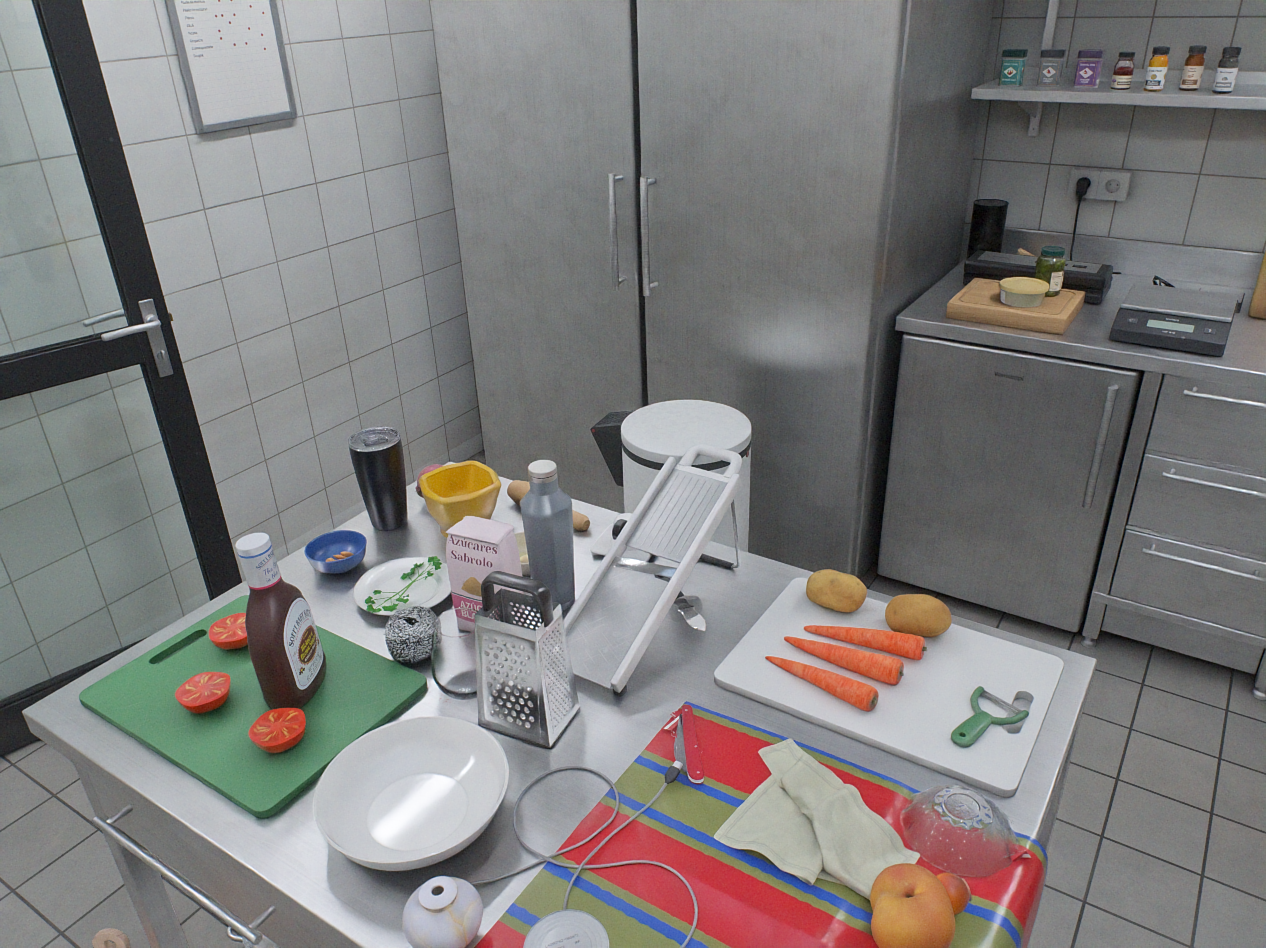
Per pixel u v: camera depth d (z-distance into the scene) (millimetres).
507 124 2882
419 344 3520
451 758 1164
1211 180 2655
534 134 2843
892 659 1250
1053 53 2549
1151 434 2381
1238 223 2662
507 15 2723
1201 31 2530
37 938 1997
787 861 1021
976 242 2904
